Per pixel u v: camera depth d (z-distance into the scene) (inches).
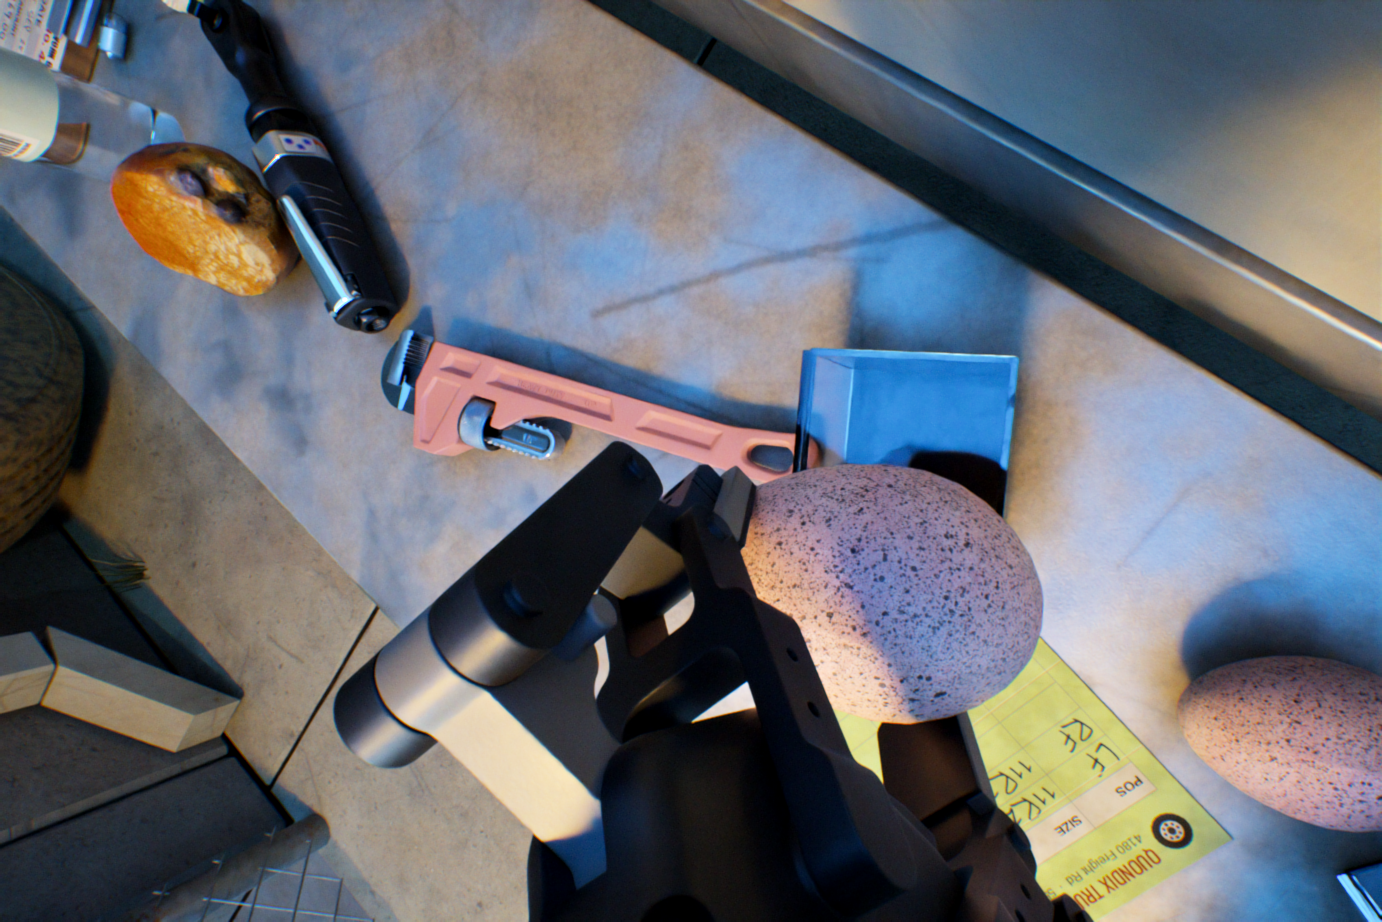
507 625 2.86
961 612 5.78
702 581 4.65
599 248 16.41
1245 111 6.39
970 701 6.17
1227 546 12.06
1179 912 12.42
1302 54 5.33
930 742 6.68
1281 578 11.79
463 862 46.34
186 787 49.91
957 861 5.02
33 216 24.56
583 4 16.43
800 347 14.72
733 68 38.42
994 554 6.04
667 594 5.13
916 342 13.86
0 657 45.80
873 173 14.12
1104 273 32.14
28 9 24.10
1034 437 13.12
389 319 17.87
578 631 3.39
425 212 18.26
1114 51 6.80
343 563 19.57
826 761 3.50
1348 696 9.94
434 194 18.14
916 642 5.77
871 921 3.41
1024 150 10.22
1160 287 11.89
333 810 50.54
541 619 3.05
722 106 15.24
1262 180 7.26
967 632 5.81
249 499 53.06
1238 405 11.96
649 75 15.85
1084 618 12.88
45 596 55.58
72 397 51.65
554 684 3.31
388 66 18.61
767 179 14.90
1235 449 11.99
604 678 16.60
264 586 52.66
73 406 52.08
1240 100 6.29
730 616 4.35
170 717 49.67
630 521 4.25
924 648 5.79
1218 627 12.13
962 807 5.90
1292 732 10.01
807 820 3.42
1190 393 12.21
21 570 56.25
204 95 21.24
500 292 17.46
